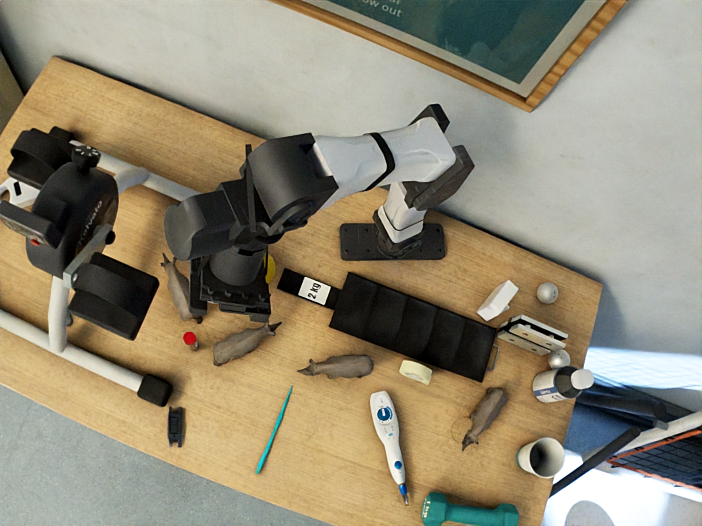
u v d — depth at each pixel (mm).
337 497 1021
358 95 969
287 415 1040
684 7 601
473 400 1132
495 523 1034
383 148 656
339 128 1081
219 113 1163
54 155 850
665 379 1769
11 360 934
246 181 614
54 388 944
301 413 1047
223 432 1003
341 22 788
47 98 1076
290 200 572
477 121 933
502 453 1117
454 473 1084
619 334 1552
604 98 787
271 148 580
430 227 1196
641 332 1491
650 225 1032
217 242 596
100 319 739
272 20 854
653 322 1410
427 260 1187
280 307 1089
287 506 995
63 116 1076
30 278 981
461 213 1231
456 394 1127
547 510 1580
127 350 997
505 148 975
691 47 648
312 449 1034
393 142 672
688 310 1286
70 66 1106
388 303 1114
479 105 895
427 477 1070
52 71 1093
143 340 1010
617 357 1723
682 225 996
